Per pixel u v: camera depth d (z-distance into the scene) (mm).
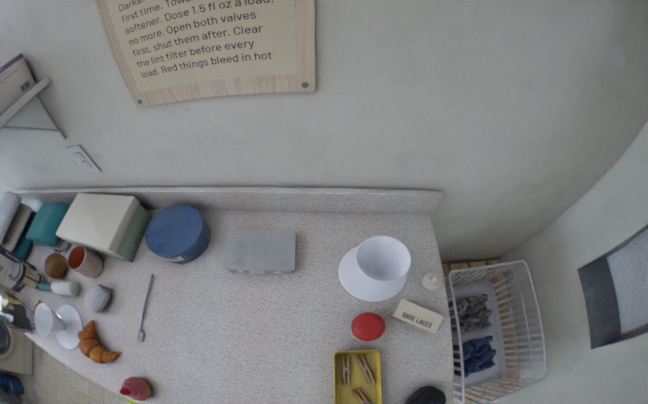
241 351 402
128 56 256
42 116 317
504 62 262
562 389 354
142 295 460
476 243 870
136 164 497
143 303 439
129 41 234
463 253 966
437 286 457
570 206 614
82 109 334
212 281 496
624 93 197
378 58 296
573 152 396
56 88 269
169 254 470
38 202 621
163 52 265
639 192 288
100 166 496
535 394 475
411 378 361
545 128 357
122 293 456
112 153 458
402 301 442
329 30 262
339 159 488
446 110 365
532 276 791
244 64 301
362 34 265
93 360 301
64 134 382
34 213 532
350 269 511
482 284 948
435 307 456
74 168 496
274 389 354
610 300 370
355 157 482
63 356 304
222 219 598
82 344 311
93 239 436
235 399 333
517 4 167
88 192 550
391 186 561
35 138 369
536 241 802
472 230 764
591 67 198
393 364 384
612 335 289
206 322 436
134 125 393
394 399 334
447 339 408
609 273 422
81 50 221
